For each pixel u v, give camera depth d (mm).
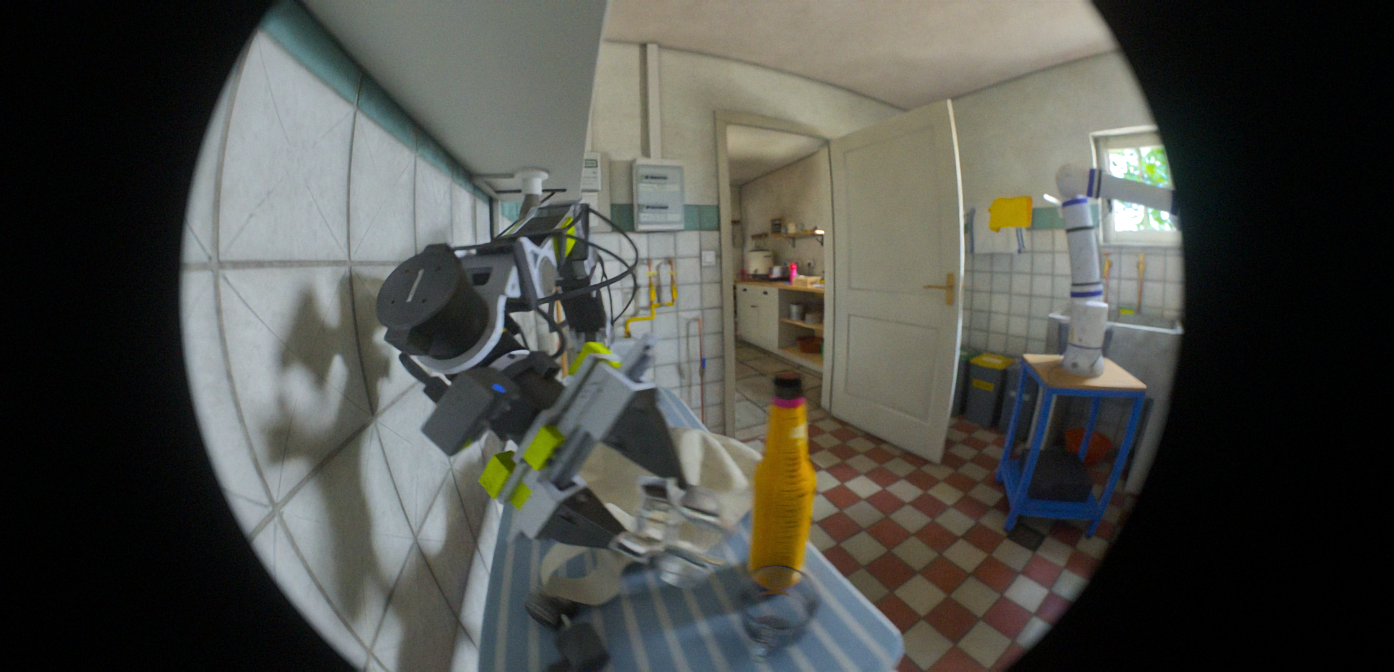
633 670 177
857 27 1400
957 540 958
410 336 158
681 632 215
